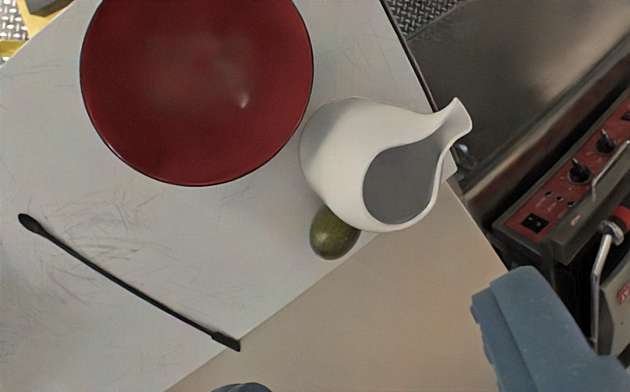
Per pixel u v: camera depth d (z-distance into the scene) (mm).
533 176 523
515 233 462
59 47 181
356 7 243
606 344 431
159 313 262
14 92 177
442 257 324
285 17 181
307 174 224
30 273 213
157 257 248
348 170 181
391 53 265
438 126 185
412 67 280
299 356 306
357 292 315
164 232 245
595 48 646
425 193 222
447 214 327
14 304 213
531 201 494
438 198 327
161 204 238
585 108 527
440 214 327
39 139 192
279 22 186
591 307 387
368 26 251
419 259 322
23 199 198
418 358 316
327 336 310
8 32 830
